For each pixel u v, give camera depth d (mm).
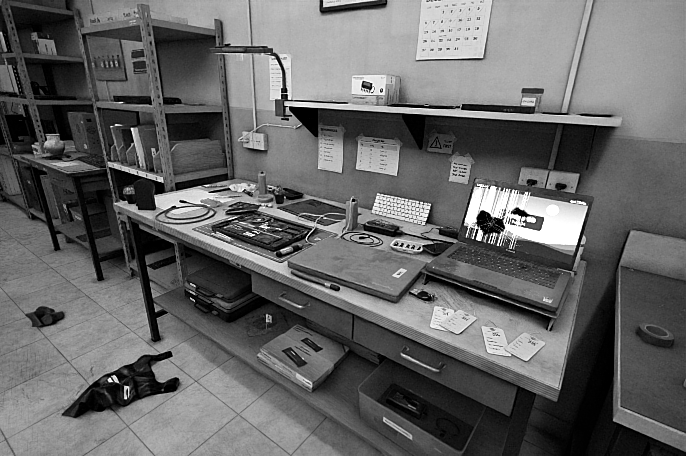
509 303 934
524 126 1203
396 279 984
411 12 1316
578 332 1281
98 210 2843
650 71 987
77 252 2876
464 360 763
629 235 1090
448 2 1233
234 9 1819
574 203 988
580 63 1071
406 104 1226
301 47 1643
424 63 1339
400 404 1223
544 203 1029
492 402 791
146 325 2023
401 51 1377
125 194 1600
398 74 1409
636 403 611
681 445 563
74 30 2888
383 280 976
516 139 1228
